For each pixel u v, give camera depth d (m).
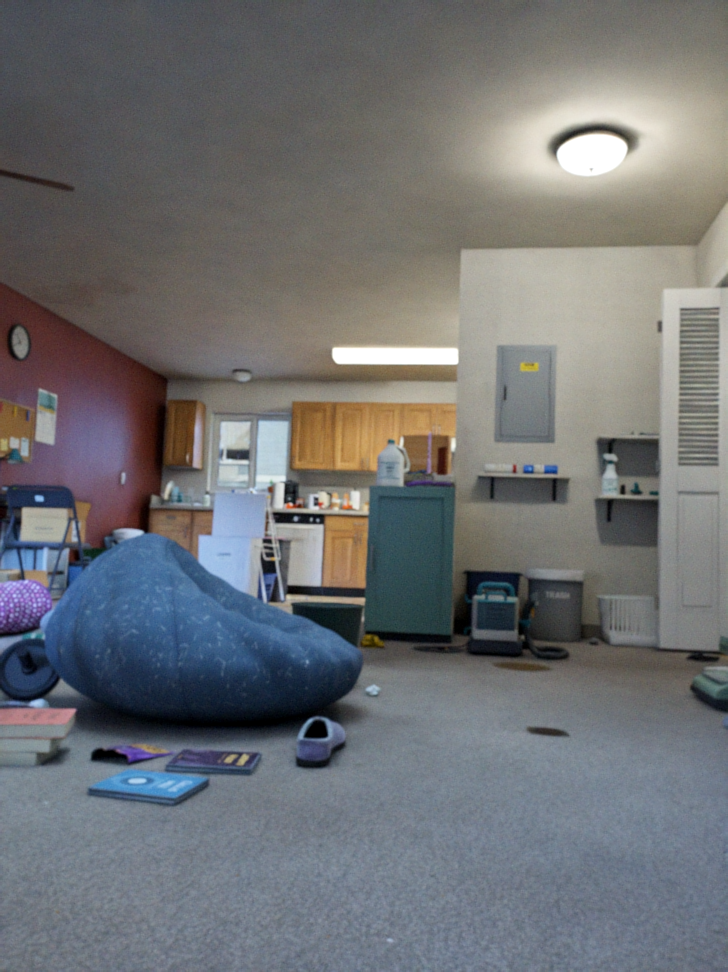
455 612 5.138
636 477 5.059
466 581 5.145
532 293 5.245
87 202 4.853
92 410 7.935
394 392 9.389
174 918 0.993
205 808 1.416
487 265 5.301
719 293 4.539
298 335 7.598
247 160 4.249
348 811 1.430
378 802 1.489
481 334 5.267
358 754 1.842
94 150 4.214
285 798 1.491
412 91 3.564
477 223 4.921
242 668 1.924
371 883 1.121
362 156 4.156
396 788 1.584
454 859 1.223
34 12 3.150
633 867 1.223
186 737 1.943
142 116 3.863
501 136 3.909
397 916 1.022
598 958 0.937
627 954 0.949
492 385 5.229
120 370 8.515
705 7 2.972
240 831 1.307
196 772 1.637
